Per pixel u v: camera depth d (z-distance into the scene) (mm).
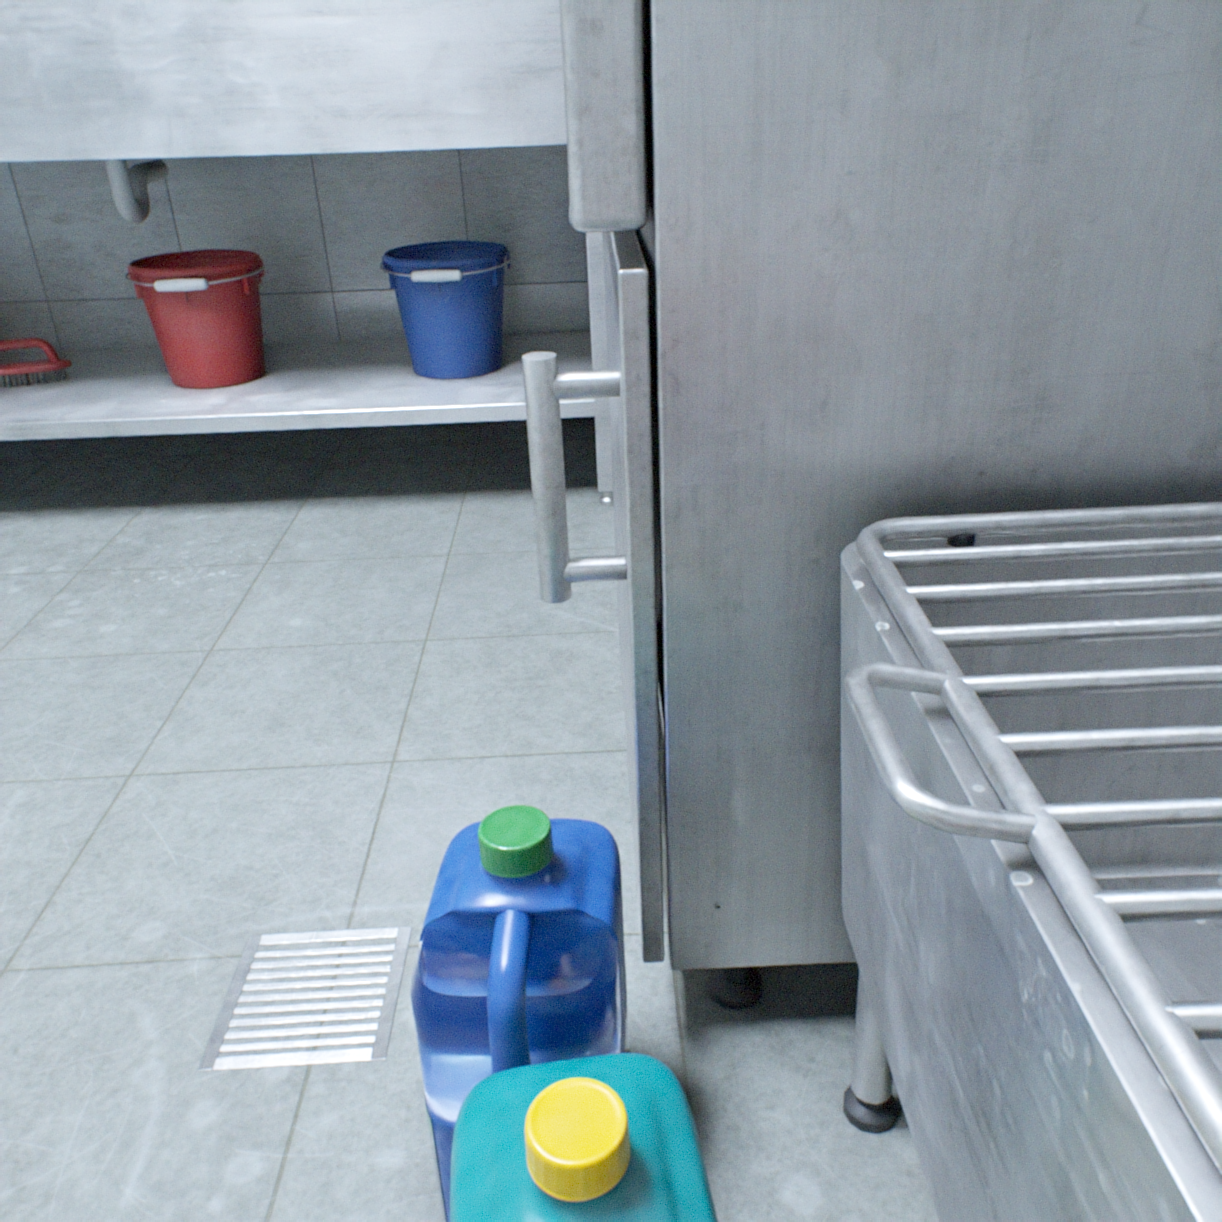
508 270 2350
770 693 751
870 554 587
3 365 2109
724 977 927
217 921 1040
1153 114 597
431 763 1261
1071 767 714
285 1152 816
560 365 2120
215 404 1950
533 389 690
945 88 587
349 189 2270
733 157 599
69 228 2290
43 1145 833
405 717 1353
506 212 2298
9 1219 781
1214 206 619
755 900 833
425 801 1196
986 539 648
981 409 666
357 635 1557
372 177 2261
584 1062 593
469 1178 534
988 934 412
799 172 603
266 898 1066
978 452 678
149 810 1202
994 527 624
